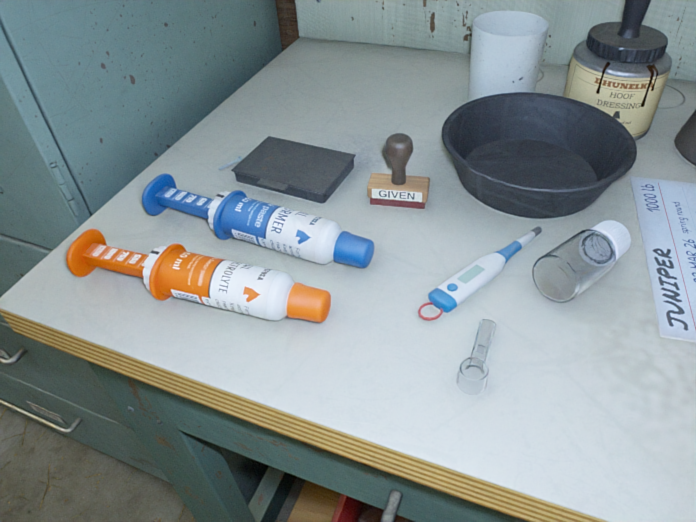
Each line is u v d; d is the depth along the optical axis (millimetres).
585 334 377
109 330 405
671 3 601
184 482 687
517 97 543
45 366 929
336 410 345
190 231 487
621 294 402
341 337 388
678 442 314
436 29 731
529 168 521
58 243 597
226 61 726
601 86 520
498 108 546
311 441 364
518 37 537
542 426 328
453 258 442
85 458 1290
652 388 342
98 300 429
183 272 397
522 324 387
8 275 718
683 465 303
